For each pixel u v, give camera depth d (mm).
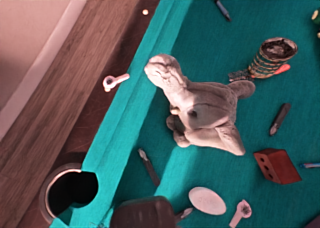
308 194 383
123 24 1351
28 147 1133
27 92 1176
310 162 397
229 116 214
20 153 1125
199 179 388
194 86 217
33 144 1138
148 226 93
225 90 211
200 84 217
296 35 472
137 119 420
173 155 400
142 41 425
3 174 1097
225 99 209
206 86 212
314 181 389
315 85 439
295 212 375
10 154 1124
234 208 375
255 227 367
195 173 391
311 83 441
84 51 1296
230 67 452
